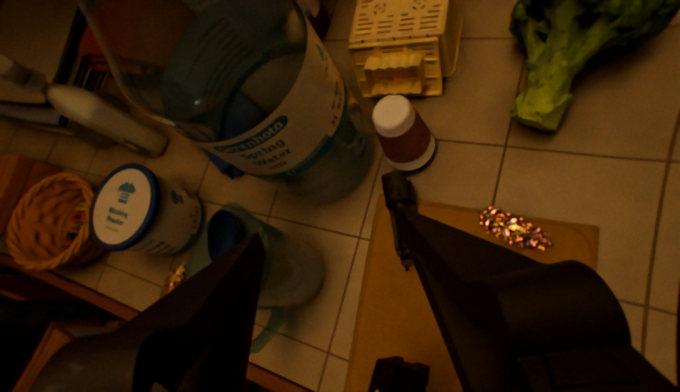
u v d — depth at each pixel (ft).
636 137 1.335
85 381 0.228
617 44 1.344
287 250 1.750
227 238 1.873
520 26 1.393
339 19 2.006
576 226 1.326
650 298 1.203
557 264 0.237
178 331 0.275
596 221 1.311
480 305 0.247
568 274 0.223
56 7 2.618
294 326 1.635
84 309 2.568
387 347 1.460
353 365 1.491
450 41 1.545
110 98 2.359
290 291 1.687
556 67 1.278
